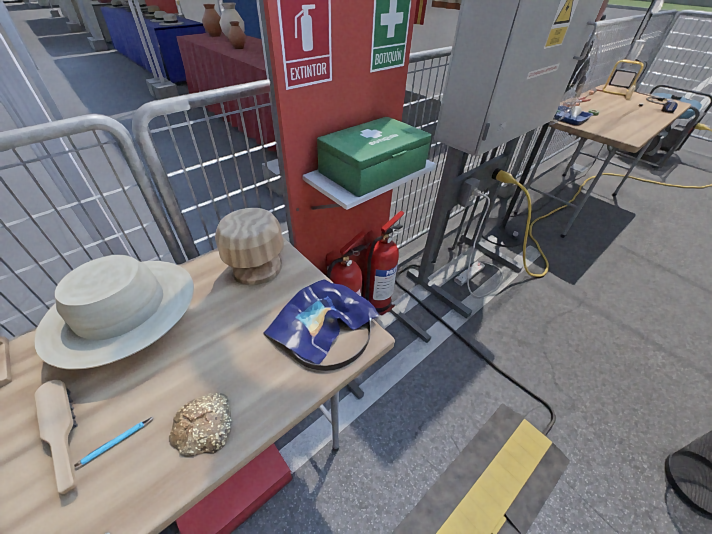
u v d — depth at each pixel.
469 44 1.093
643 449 1.282
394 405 1.407
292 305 0.819
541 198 2.660
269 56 0.791
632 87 2.230
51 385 0.642
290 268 0.951
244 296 0.870
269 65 0.808
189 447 0.582
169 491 0.548
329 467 1.230
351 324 0.804
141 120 0.760
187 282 0.793
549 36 1.124
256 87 0.893
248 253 0.808
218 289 0.887
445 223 1.820
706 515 1.122
